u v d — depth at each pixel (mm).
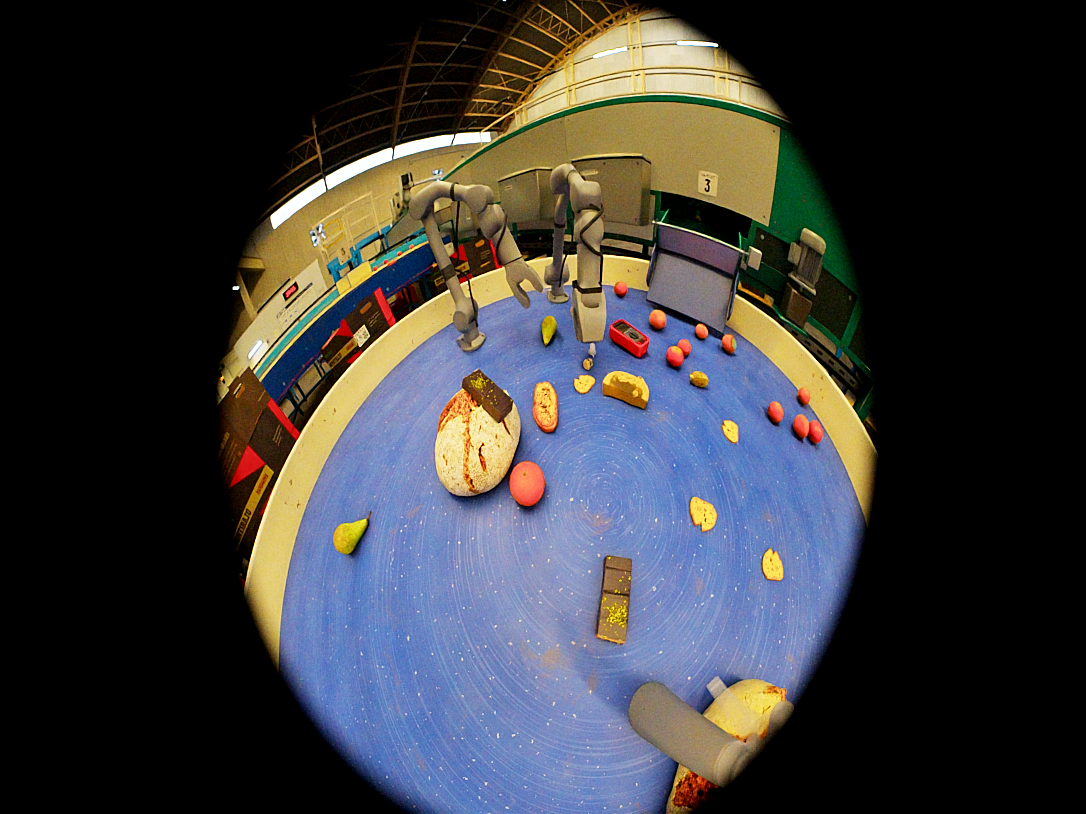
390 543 350
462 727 173
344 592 273
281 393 1011
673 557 297
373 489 431
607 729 167
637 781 108
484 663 235
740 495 326
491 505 396
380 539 354
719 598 235
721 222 1415
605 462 427
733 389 505
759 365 563
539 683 218
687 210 1490
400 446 511
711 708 129
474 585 308
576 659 234
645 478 393
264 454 303
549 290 965
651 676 200
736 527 293
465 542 354
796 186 275
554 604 285
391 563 325
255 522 263
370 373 703
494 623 272
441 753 141
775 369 543
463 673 224
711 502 336
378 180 7717
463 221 1652
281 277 4893
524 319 858
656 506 356
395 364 797
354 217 7578
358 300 1505
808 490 269
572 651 242
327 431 526
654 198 818
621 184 773
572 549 334
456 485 367
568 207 1169
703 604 239
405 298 3860
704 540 299
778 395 465
